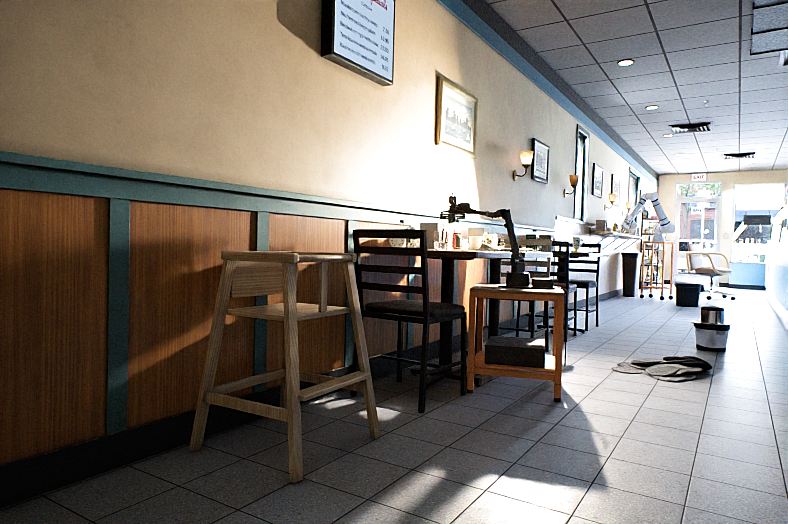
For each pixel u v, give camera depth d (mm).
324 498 1643
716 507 1658
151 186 1895
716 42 4994
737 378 3392
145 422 1919
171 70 1968
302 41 2541
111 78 1784
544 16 4514
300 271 2569
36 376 1616
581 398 2830
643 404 2751
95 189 1732
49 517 1499
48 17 1620
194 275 2068
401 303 2774
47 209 1624
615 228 8577
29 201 1583
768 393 3046
